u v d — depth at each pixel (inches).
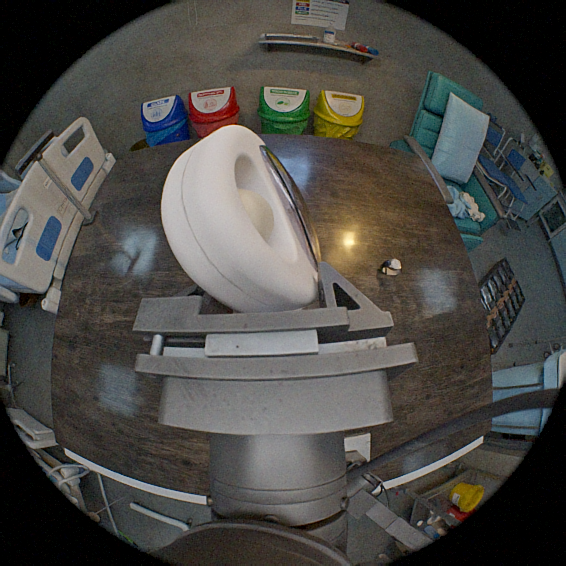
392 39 30.88
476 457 28.60
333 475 2.15
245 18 28.98
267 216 3.87
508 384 25.06
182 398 2.55
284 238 4.69
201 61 41.61
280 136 32.23
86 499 24.38
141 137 65.24
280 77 50.29
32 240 19.98
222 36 34.20
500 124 43.41
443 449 15.80
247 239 2.81
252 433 2.25
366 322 3.90
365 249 24.52
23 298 44.09
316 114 54.51
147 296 21.37
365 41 34.24
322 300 4.71
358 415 2.27
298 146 31.25
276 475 1.99
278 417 2.36
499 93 30.38
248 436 2.34
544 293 57.38
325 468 2.16
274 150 30.55
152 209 25.67
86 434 14.66
